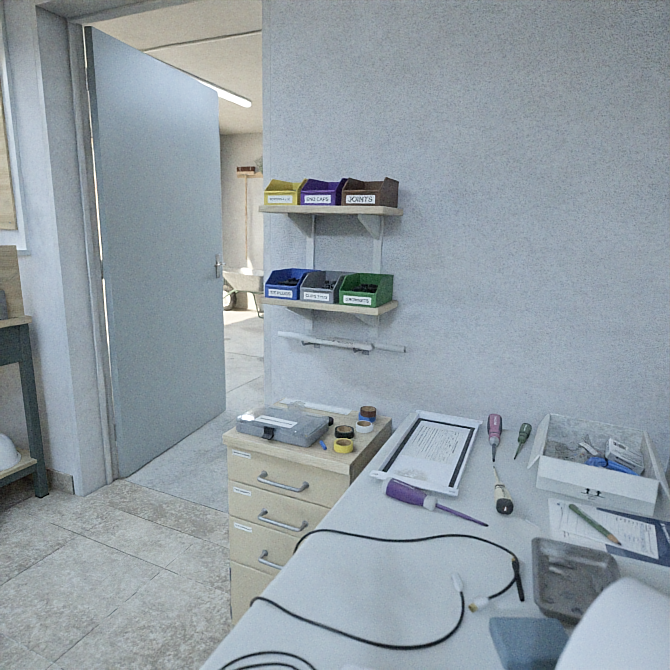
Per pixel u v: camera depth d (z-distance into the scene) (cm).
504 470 108.3
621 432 115.7
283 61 143.1
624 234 115.8
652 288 115.6
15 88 191.9
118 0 174.0
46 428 226.9
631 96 110.0
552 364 128.3
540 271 125.1
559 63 114.6
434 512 91.5
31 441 217.4
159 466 255.6
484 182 126.6
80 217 206.8
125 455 239.8
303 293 134.9
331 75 137.9
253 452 131.2
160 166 245.0
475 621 66.1
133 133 224.7
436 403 143.9
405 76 129.6
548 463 98.2
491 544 82.2
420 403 146.1
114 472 240.2
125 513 213.6
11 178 202.8
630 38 108.0
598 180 115.9
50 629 151.8
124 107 217.7
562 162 118.3
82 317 213.4
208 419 312.8
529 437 126.1
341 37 134.7
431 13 124.0
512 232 126.1
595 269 119.8
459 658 60.3
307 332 157.7
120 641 148.2
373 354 149.4
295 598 69.4
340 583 72.6
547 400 130.6
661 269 114.1
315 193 127.5
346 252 146.6
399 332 144.5
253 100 506.5
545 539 80.4
